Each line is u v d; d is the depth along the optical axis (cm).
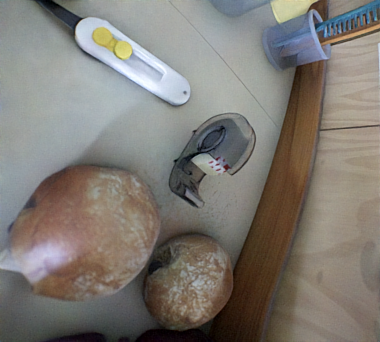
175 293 14.5
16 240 9.1
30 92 12.6
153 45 20.2
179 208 21.2
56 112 13.8
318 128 31.7
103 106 16.6
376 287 16.6
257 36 33.9
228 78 27.7
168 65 21.4
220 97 26.4
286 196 28.0
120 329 15.4
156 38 20.4
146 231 12.6
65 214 9.7
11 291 11.4
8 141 11.6
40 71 13.1
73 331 13.3
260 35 34.6
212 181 24.6
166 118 20.9
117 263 10.4
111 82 17.1
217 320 22.4
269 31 36.5
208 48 25.5
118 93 17.6
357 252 19.0
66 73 14.4
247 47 31.4
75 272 10.0
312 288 19.7
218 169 18.0
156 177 19.7
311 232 23.9
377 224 19.2
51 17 13.6
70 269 9.6
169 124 21.1
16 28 12.2
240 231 27.5
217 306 15.5
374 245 18.3
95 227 10.1
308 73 39.8
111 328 14.9
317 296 18.9
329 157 28.5
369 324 15.9
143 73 18.2
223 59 27.3
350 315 16.7
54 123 13.7
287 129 35.3
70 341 12.5
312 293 19.4
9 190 11.5
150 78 18.7
